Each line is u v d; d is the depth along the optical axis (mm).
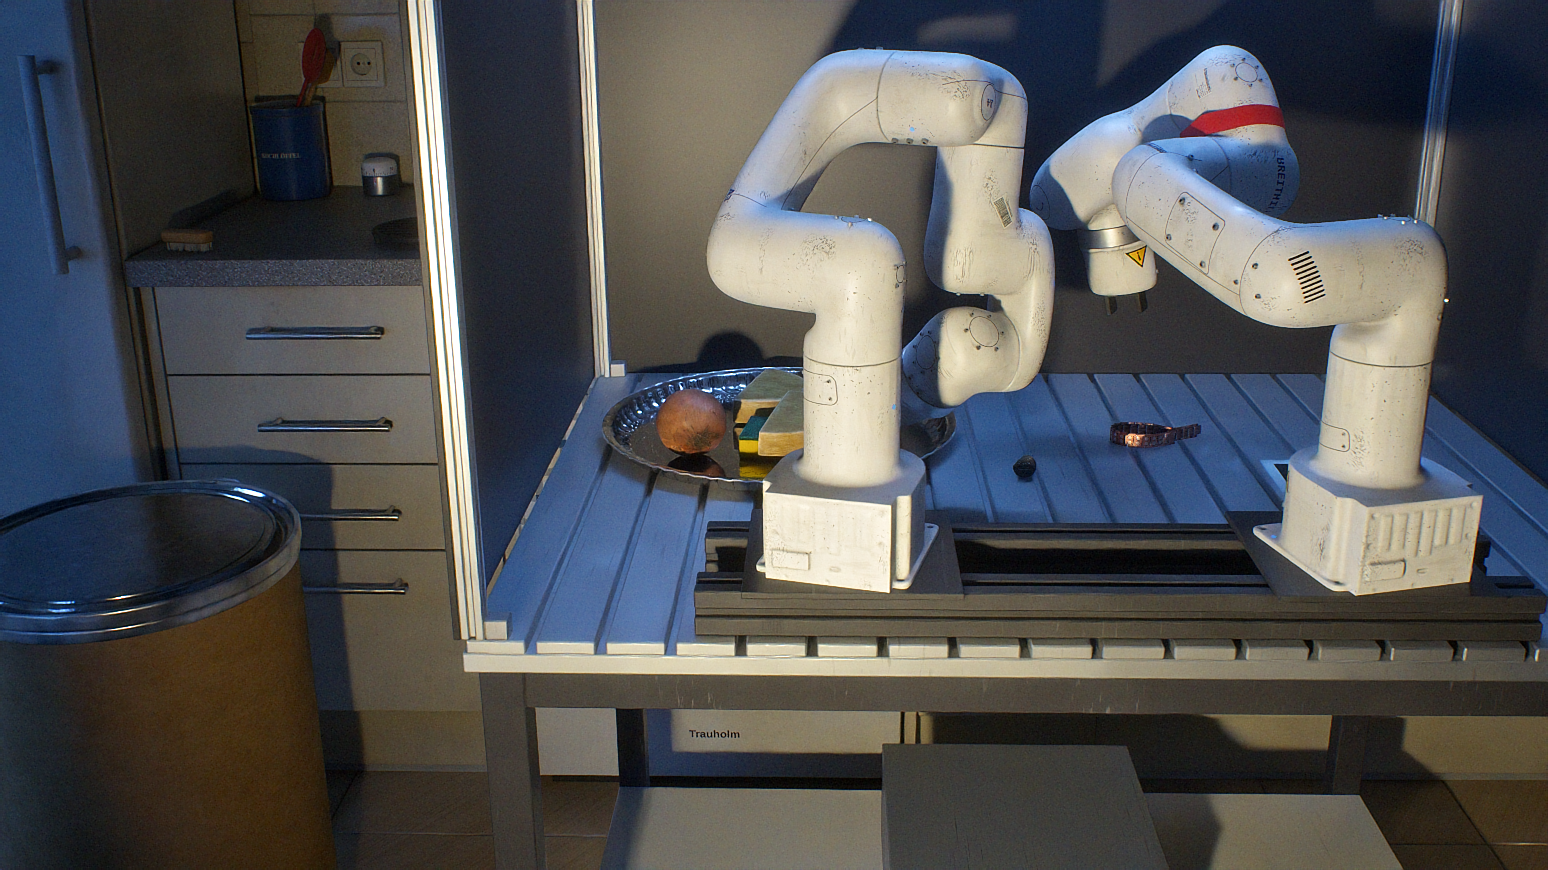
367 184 2646
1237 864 1892
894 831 1741
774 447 1556
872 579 1197
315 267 2168
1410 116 1791
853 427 1204
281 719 1846
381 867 2295
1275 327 1882
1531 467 1559
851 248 1165
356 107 2701
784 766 2423
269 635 1808
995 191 1347
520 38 1458
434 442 2291
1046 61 1790
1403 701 1220
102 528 1887
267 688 1815
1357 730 2006
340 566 2365
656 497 1524
